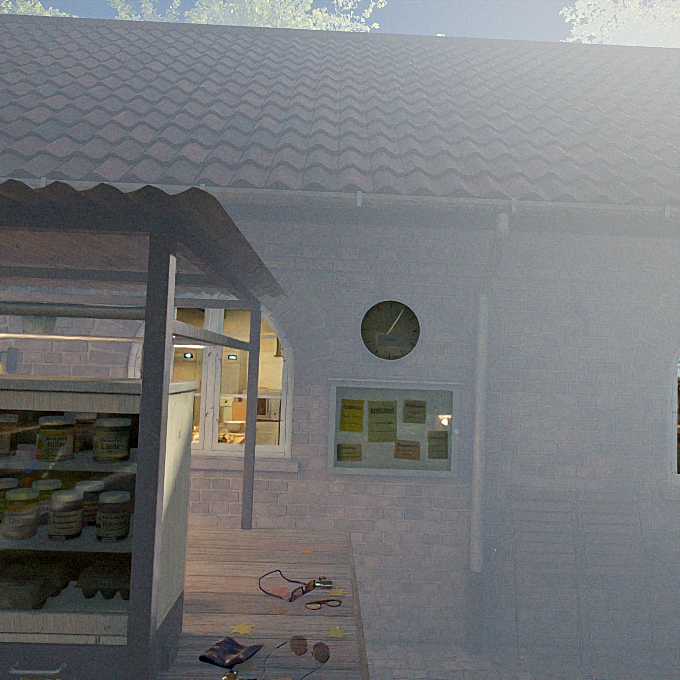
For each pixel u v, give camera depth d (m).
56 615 1.216
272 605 1.721
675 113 5.004
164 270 1.103
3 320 3.659
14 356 3.640
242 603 1.727
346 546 2.320
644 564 3.535
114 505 1.309
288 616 1.650
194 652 1.425
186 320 9.816
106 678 1.212
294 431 3.676
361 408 3.673
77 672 1.211
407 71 5.729
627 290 3.771
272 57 5.968
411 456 3.621
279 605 1.723
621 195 3.439
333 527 3.644
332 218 3.366
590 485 3.699
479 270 3.725
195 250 1.313
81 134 3.885
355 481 3.669
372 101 4.778
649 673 3.364
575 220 3.403
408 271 3.744
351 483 3.667
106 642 1.218
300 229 3.661
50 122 3.998
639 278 3.749
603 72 6.075
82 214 1.107
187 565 2.035
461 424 3.699
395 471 3.601
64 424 1.429
